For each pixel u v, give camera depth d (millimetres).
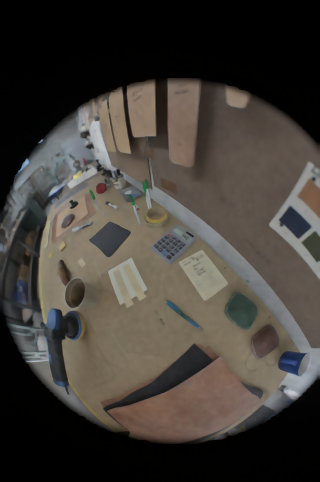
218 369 207
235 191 206
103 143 621
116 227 435
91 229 439
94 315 273
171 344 251
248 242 261
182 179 309
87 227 447
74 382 142
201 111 106
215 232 357
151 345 248
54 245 400
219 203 265
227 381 186
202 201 309
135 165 471
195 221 409
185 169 271
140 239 406
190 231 427
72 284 245
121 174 564
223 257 398
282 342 227
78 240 410
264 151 102
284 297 229
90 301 253
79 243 401
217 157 179
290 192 113
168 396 168
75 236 422
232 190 211
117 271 342
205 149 183
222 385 181
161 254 363
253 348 220
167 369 212
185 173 282
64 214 518
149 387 182
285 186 115
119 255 373
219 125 116
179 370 211
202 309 297
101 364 204
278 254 200
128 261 361
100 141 636
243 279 365
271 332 227
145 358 229
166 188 406
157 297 311
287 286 209
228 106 69
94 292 280
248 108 53
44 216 1817
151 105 108
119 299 302
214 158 186
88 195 610
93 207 523
